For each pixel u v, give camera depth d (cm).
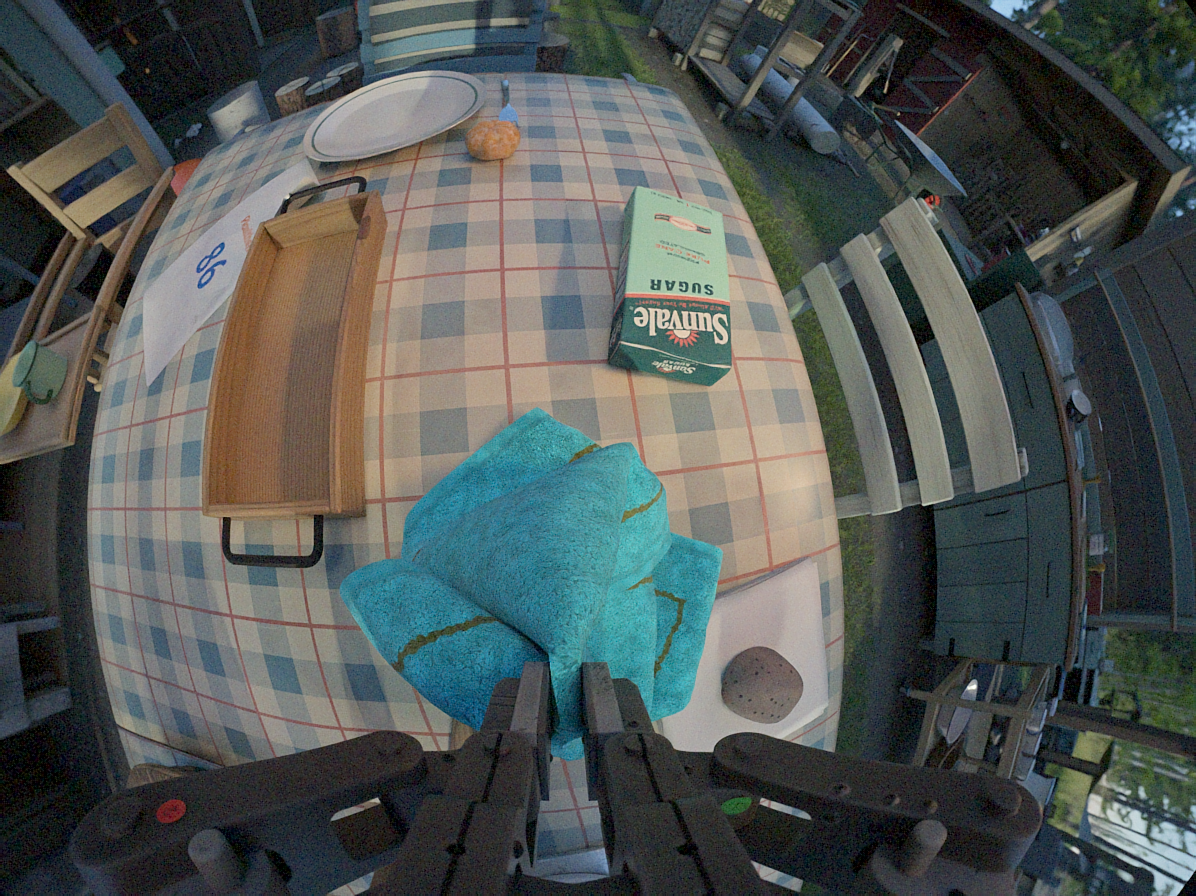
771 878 20.7
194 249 24.7
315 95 81.4
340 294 27.4
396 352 28.1
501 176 34.0
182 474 21.1
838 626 30.2
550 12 152.8
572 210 34.4
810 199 161.4
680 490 30.0
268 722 18.2
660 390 31.5
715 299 29.7
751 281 36.3
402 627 12.5
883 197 200.2
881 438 49.1
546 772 5.9
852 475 124.2
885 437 48.5
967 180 261.4
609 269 33.4
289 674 20.3
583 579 11.4
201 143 100.2
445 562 18.0
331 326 26.7
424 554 20.5
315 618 22.3
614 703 7.2
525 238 32.6
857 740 100.4
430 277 30.0
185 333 23.2
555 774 22.9
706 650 25.9
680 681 23.2
